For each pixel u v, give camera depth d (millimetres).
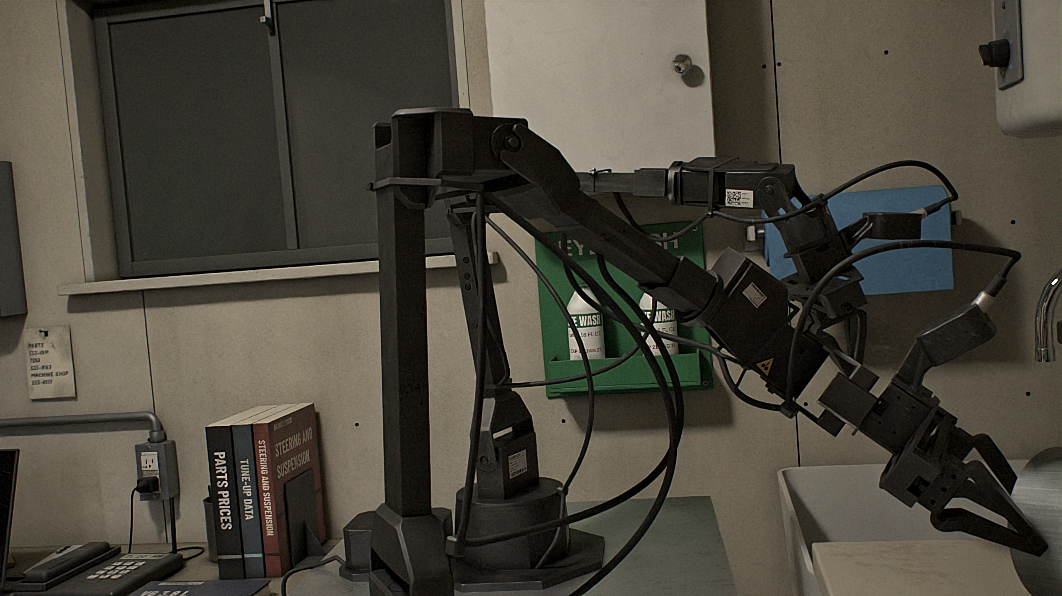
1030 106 1317
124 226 1998
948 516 695
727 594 970
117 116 1986
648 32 1571
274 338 1875
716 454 1750
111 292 1925
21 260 1948
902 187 1667
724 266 736
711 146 1567
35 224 1942
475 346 1104
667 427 1761
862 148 1673
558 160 631
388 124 659
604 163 1597
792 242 945
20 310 1936
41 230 1941
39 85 1920
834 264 958
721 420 1744
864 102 1667
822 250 962
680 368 1664
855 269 941
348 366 1854
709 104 1563
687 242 1726
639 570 1059
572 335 1710
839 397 726
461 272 1104
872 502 1680
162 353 1916
